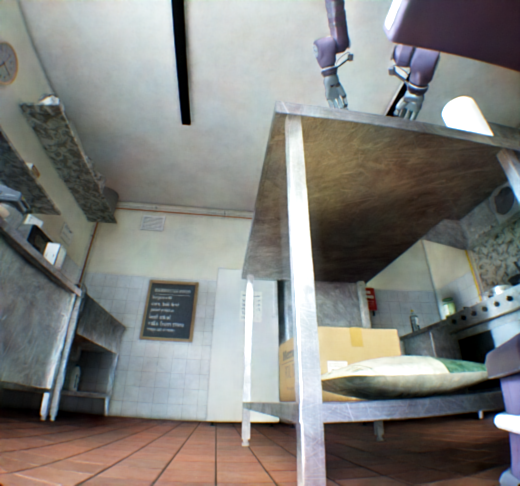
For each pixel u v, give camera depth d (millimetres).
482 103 2572
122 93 2582
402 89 2450
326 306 2814
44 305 1798
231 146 3149
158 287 3521
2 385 1343
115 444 1183
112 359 3090
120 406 2886
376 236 1363
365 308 1768
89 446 1066
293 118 782
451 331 2570
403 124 814
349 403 472
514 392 291
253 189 3776
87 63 2312
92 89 2532
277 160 946
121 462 859
